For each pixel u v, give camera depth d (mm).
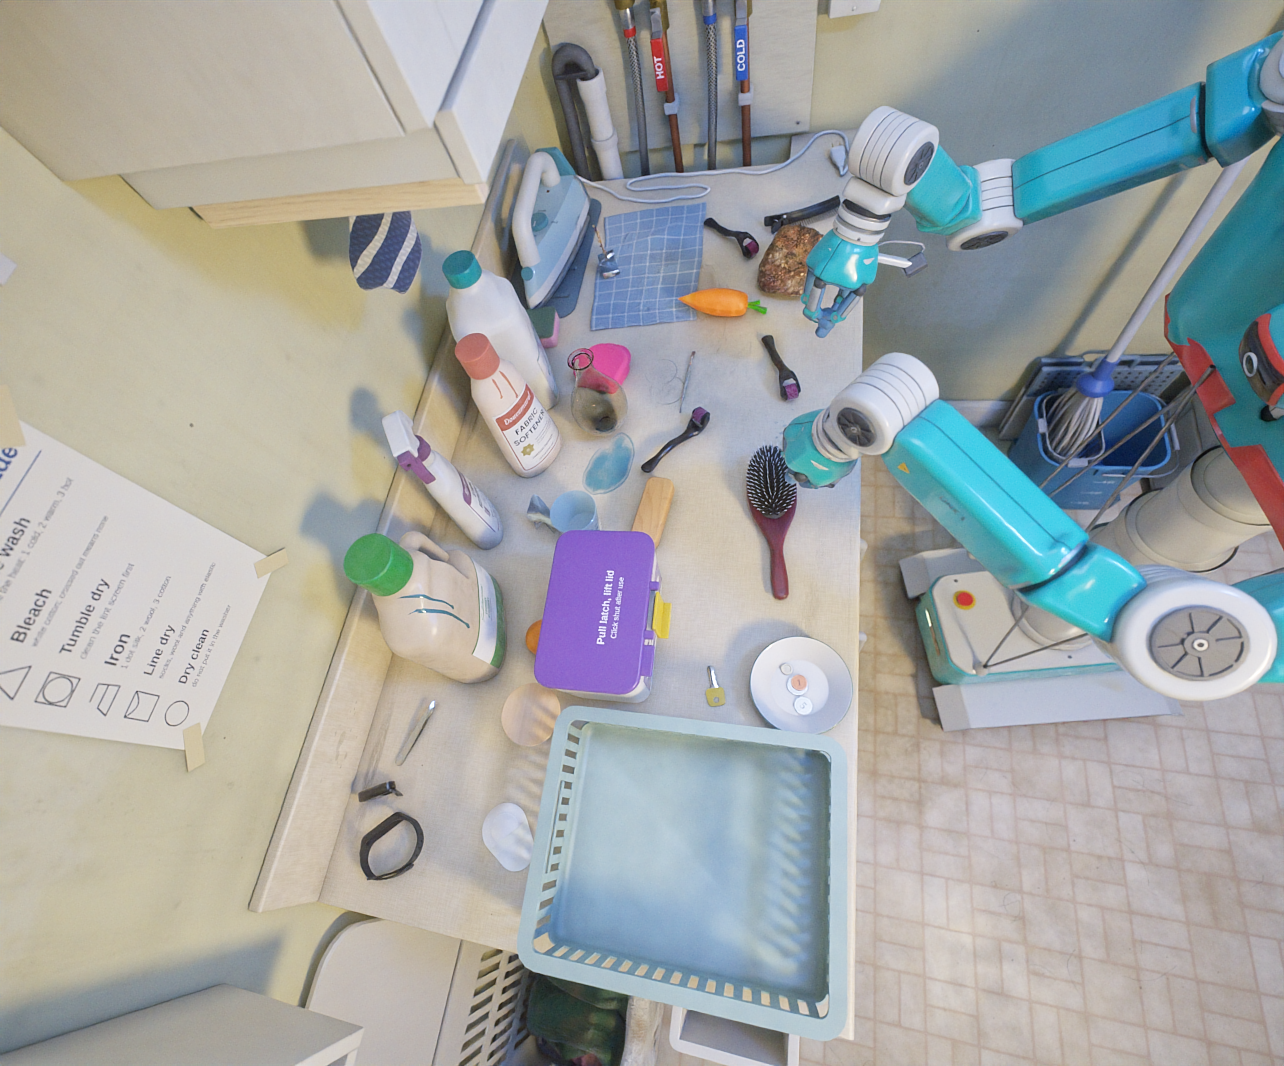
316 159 442
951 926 1333
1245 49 617
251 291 622
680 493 867
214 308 583
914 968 1318
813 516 809
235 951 655
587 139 1170
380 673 837
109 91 382
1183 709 1400
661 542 842
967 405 1712
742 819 680
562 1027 1257
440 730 802
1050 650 1292
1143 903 1279
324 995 750
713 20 935
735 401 909
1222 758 1348
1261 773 1323
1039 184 761
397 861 747
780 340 936
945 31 938
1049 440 1490
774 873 653
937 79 998
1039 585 491
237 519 623
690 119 1105
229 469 610
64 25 349
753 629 766
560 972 575
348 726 780
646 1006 930
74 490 475
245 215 523
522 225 976
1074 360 1468
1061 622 1192
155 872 562
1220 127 632
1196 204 1116
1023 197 779
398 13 337
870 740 1515
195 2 326
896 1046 1274
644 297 1032
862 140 636
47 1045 471
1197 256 688
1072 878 1321
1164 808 1335
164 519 546
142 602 532
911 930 1346
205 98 376
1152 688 459
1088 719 1319
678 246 1063
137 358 517
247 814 658
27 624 451
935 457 496
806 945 621
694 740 723
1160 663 450
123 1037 501
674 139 1114
